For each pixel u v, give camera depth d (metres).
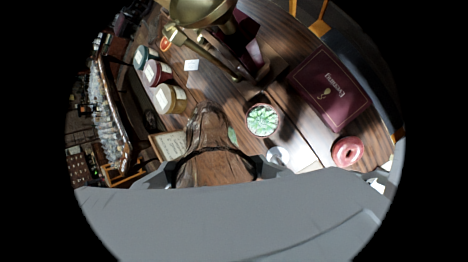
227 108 0.398
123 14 1.454
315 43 0.256
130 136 1.221
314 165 0.321
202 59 0.399
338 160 0.273
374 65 0.709
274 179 0.067
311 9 0.810
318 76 0.228
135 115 2.295
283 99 0.324
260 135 0.297
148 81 0.425
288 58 0.294
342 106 0.219
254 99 0.357
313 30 0.718
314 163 0.320
